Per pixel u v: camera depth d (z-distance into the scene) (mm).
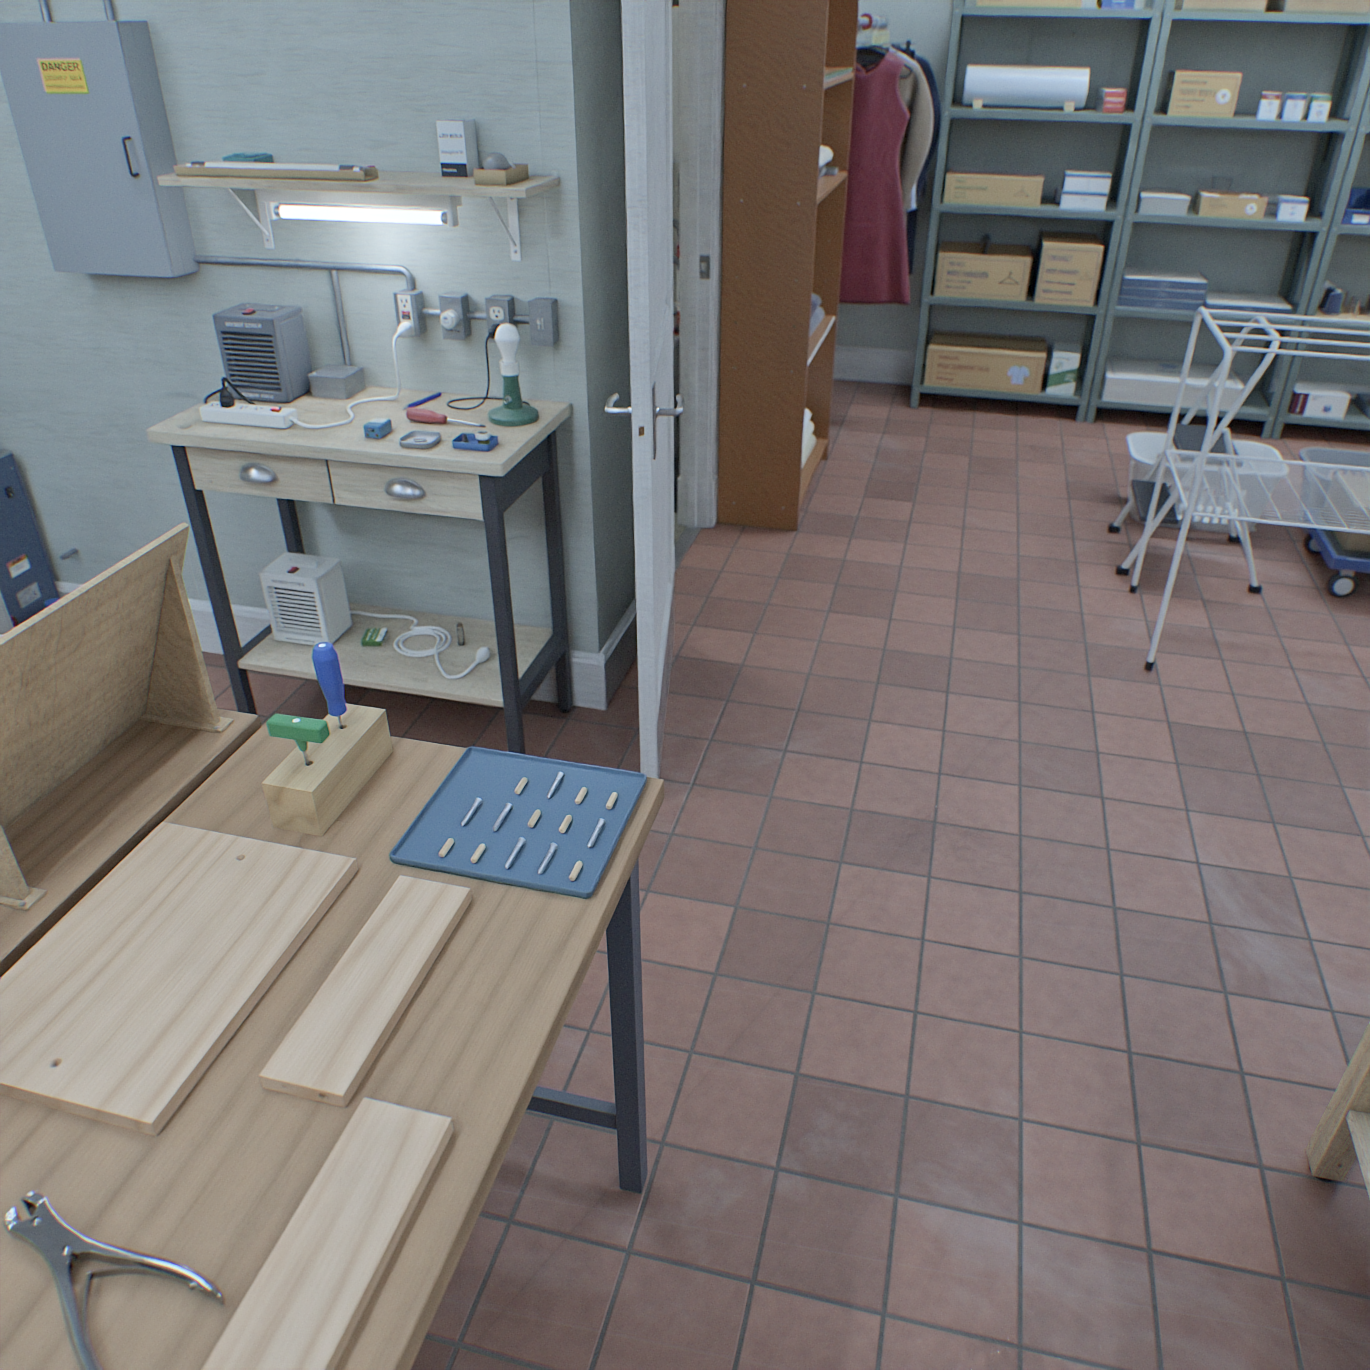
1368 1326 1666
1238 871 2571
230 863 1289
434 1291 883
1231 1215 1828
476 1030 1103
